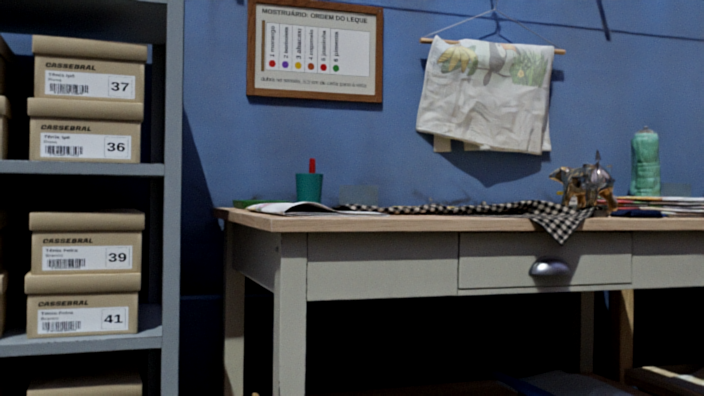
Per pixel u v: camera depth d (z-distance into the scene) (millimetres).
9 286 1587
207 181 1979
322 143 2086
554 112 2342
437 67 2150
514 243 1488
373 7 2122
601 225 1526
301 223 1312
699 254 1649
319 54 2073
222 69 1991
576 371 2269
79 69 1464
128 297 1491
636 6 2448
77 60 1462
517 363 2291
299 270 1336
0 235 1497
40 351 1402
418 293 1420
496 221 1444
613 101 2418
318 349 2075
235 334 1900
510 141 2232
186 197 1960
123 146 1487
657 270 1610
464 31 2235
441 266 1436
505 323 2276
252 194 2019
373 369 2131
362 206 1517
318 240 1352
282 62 2038
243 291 1906
